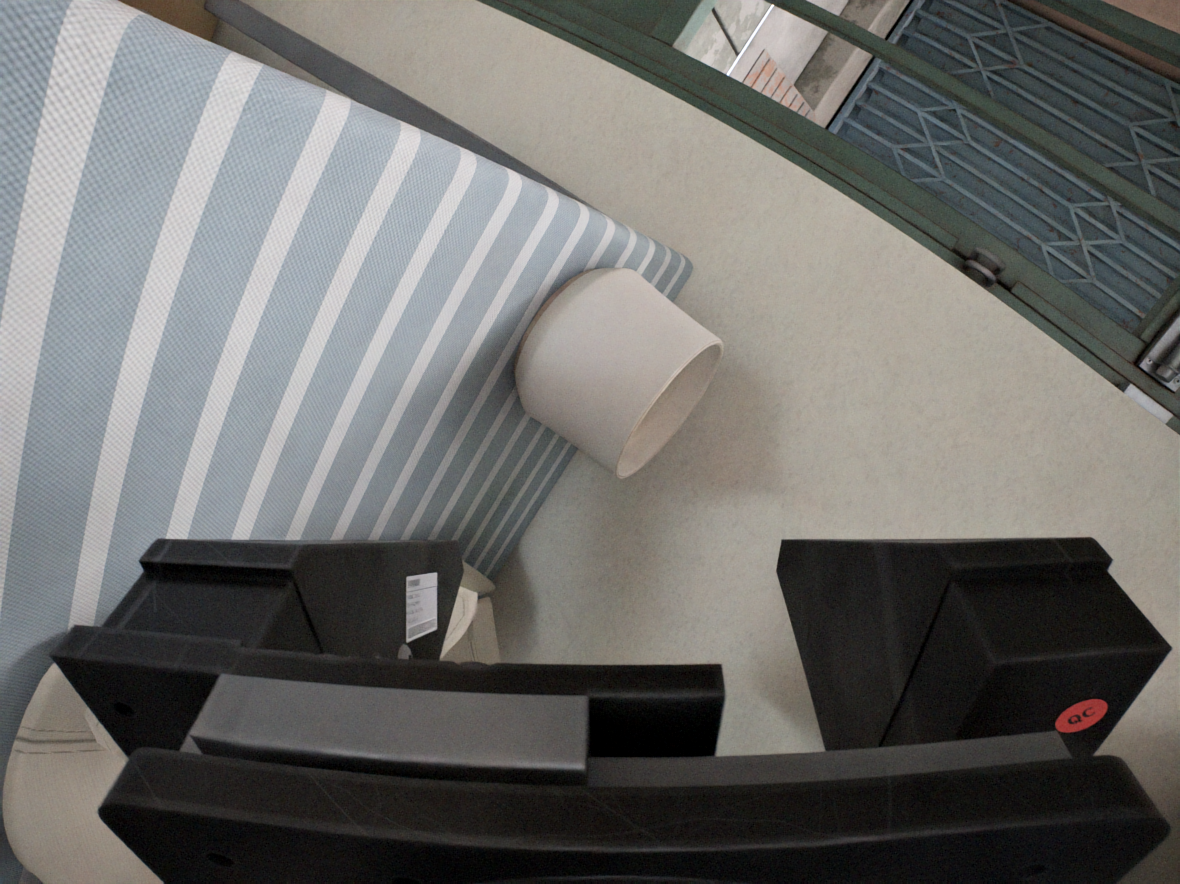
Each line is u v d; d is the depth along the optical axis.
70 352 0.125
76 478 0.146
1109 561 0.077
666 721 0.065
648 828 0.051
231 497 0.203
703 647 0.480
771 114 0.581
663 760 0.062
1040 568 0.078
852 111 2.765
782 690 0.458
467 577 0.371
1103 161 2.356
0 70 0.087
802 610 0.149
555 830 0.051
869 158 0.551
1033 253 2.524
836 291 0.411
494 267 0.244
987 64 2.483
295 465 0.222
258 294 0.162
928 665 0.084
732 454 0.454
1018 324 0.367
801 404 0.430
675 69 0.612
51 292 0.114
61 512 0.147
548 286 0.287
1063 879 0.054
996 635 0.071
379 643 0.113
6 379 0.116
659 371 0.273
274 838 0.052
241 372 0.174
